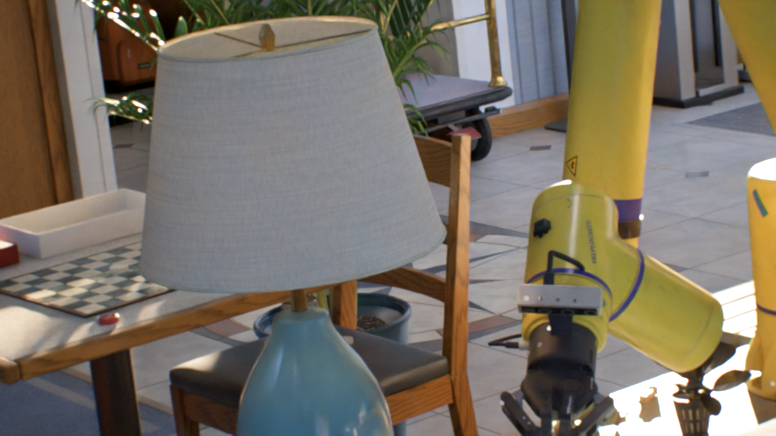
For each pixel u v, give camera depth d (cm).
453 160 420.7
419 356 421.9
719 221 682.6
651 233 677.2
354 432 241.5
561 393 243.8
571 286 242.0
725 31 856.3
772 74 258.9
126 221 422.6
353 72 230.8
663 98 855.3
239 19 448.2
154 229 235.8
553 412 242.9
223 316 372.2
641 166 270.0
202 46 247.3
